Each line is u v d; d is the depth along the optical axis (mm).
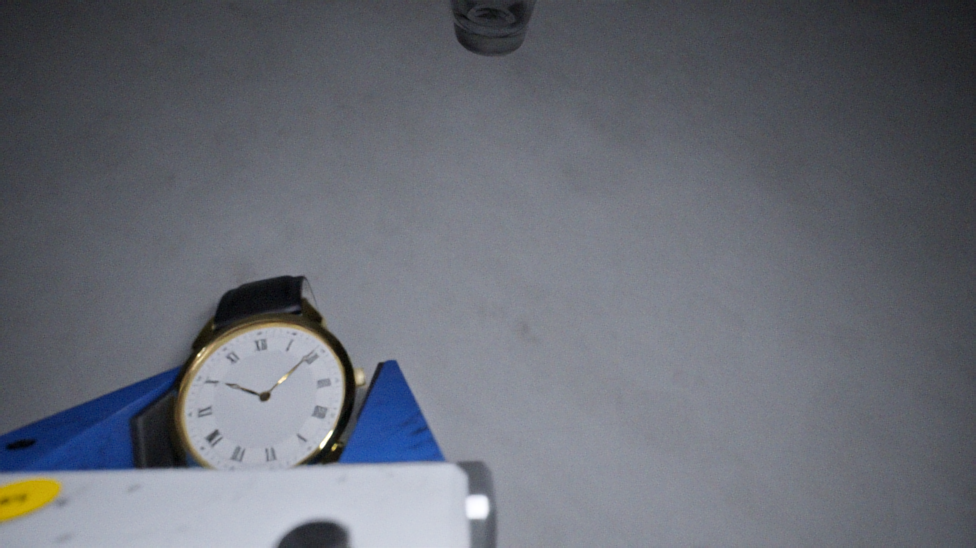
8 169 234
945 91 298
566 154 259
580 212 244
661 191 253
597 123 270
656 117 274
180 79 264
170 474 59
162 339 204
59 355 199
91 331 204
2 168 234
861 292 235
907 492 197
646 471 194
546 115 270
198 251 222
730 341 220
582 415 202
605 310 222
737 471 196
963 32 324
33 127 245
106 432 106
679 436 201
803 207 254
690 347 217
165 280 215
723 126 275
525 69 284
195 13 286
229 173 241
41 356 198
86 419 105
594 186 251
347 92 268
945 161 274
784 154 269
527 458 193
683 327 221
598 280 229
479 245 233
